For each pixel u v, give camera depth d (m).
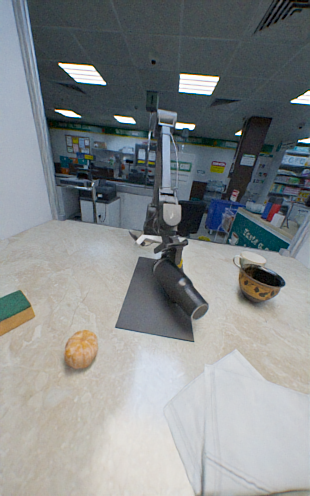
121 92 2.852
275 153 5.073
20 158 0.760
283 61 1.658
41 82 2.870
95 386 0.295
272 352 0.396
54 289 0.498
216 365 0.351
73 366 0.296
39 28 1.642
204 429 0.258
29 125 0.781
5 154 0.690
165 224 0.471
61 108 4.256
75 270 0.595
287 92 2.194
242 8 1.198
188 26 1.402
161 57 1.833
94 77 2.444
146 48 1.725
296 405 0.302
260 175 5.301
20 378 0.293
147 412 0.272
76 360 0.291
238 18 1.276
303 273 0.782
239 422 0.271
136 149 5.414
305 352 0.406
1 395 0.270
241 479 0.212
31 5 1.398
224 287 0.608
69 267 0.607
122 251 0.768
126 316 0.435
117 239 0.883
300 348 0.414
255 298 0.511
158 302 0.495
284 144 4.244
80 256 0.685
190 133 5.115
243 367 0.354
